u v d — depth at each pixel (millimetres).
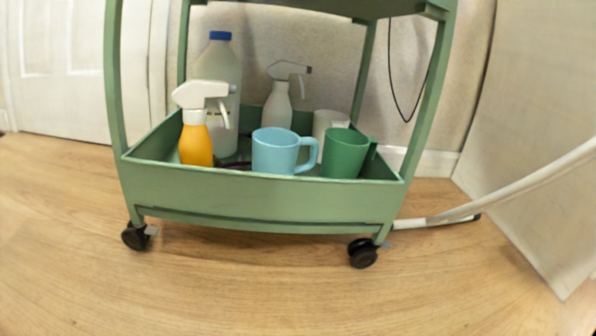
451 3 202
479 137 614
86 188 423
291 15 522
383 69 591
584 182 228
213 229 420
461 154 696
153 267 305
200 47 535
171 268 315
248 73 573
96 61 516
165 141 400
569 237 238
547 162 346
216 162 382
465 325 234
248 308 280
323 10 433
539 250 314
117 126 245
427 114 269
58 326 140
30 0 369
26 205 293
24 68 468
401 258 397
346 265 379
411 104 638
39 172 404
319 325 265
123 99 567
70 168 468
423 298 303
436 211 551
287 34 541
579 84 247
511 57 467
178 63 457
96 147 600
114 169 522
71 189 401
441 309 276
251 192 282
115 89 229
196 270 325
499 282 303
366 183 288
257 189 281
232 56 377
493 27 541
